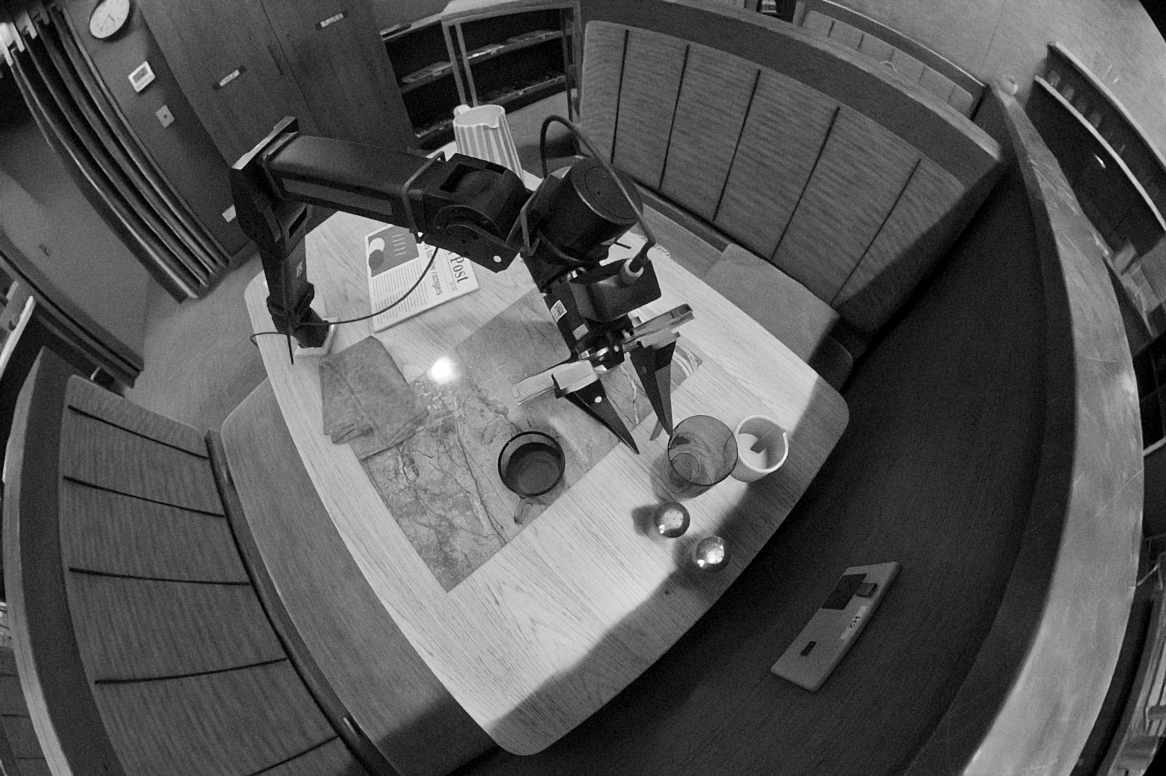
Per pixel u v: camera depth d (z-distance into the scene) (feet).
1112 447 0.217
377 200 0.905
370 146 0.894
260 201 0.904
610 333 0.976
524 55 7.445
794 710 0.591
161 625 1.167
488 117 2.058
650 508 1.584
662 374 1.039
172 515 1.820
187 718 0.877
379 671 2.019
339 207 0.943
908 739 0.274
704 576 1.439
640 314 1.997
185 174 4.224
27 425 0.777
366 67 4.448
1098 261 0.433
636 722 1.160
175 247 4.898
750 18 1.848
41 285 2.455
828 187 2.256
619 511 1.589
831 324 2.682
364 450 1.731
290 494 2.600
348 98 4.665
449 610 1.442
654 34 2.411
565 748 1.349
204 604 1.599
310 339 1.974
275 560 2.386
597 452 1.698
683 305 1.100
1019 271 0.771
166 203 4.453
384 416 1.754
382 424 1.741
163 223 4.582
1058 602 0.168
